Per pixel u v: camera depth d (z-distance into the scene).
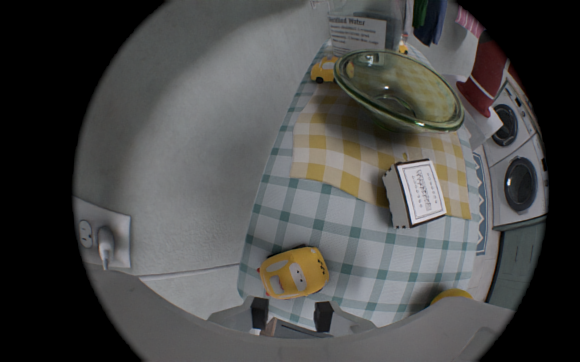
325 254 0.159
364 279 0.141
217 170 0.237
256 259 0.174
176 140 0.140
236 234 0.319
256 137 0.332
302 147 0.202
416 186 0.116
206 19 0.065
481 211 0.705
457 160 0.145
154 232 0.117
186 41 0.069
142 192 0.098
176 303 0.128
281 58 0.314
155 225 0.120
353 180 0.175
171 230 0.149
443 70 0.641
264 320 0.059
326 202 0.176
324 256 0.159
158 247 0.121
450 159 0.149
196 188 0.196
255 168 0.358
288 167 0.199
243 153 0.300
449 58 0.466
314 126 0.209
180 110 0.129
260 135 0.346
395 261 0.139
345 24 0.138
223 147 0.239
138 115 0.066
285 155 0.206
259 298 0.072
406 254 0.138
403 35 0.196
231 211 0.294
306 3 0.256
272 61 0.285
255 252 0.177
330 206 0.173
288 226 0.177
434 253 0.127
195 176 0.190
